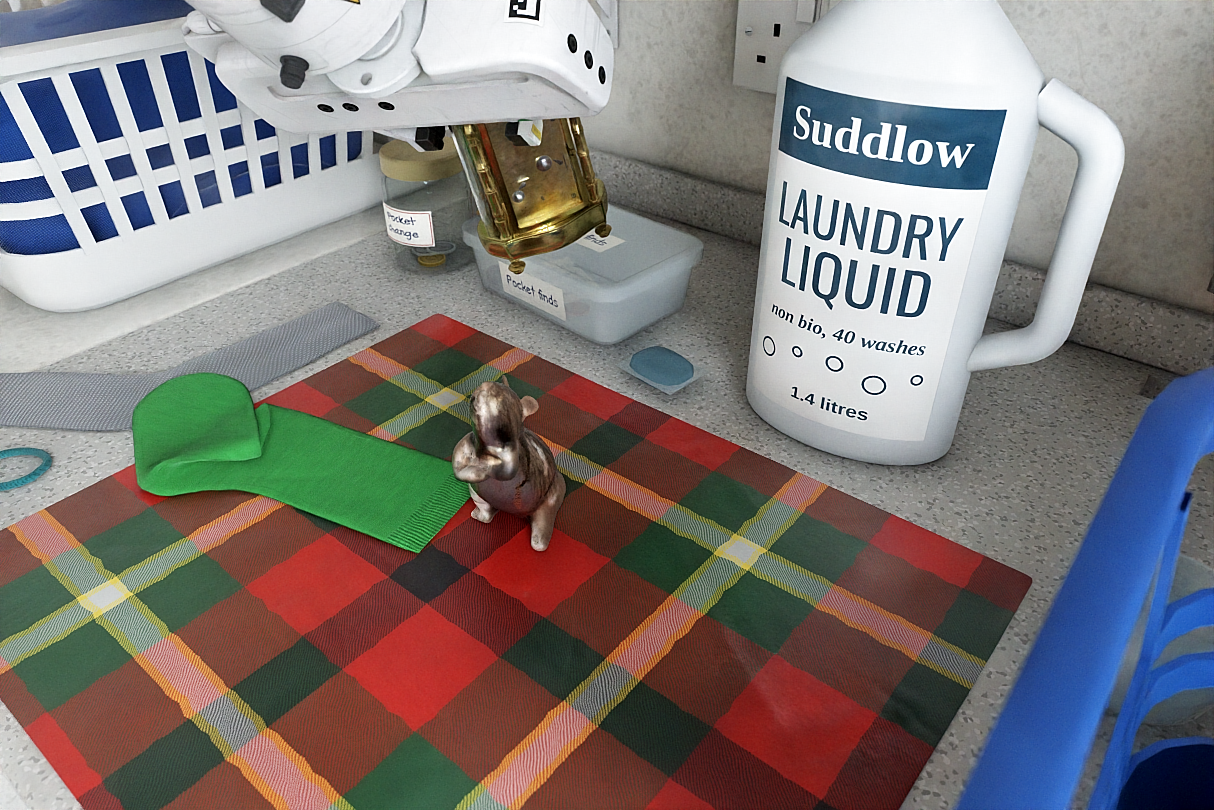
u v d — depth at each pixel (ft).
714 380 1.949
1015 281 2.098
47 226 2.164
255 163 2.351
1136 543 0.636
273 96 1.489
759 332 1.732
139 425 1.790
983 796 0.484
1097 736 1.209
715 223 2.585
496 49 1.245
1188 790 1.023
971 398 1.889
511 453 1.386
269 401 1.879
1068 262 1.398
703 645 1.335
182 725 1.222
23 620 1.378
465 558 1.489
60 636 1.352
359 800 1.129
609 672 1.294
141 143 2.083
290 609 1.396
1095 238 1.372
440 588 1.432
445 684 1.277
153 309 2.225
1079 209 1.354
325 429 1.782
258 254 2.493
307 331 2.106
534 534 1.499
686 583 1.440
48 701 1.255
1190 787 1.021
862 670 1.296
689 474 1.671
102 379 1.934
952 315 1.495
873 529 1.547
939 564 1.476
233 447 1.671
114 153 2.050
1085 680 0.538
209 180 2.437
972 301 1.488
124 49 1.915
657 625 1.367
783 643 1.338
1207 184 1.802
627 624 1.369
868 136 1.376
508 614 1.386
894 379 1.577
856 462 1.707
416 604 1.404
